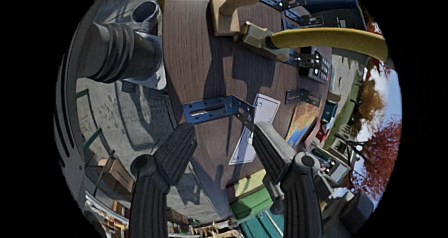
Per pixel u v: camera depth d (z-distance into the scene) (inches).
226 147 7.11
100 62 2.65
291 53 5.86
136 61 7.01
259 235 20.33
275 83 6.46
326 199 2.20
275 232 20.07
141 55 7.50
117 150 27.15
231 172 8.79
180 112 4.94
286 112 8.23
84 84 10.63
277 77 6.32
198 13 3.17
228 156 7.61
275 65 5.87
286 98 7.40
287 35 2.68
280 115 8.03
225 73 5.00
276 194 3.00
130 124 27.29
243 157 8.33
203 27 3.61
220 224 117.06
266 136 2.30
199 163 6.84
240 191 11.17
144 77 13.16
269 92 6.57
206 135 6.08
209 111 5.46
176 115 4.91
